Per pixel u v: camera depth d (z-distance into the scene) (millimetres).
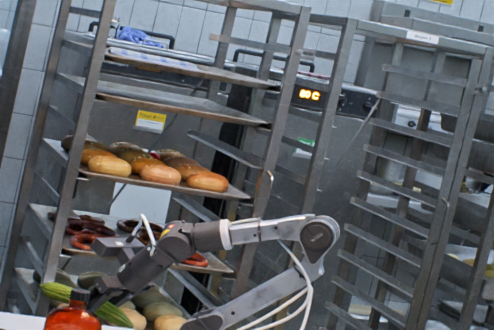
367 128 5228
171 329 3162
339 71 3128
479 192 5981
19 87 5653
